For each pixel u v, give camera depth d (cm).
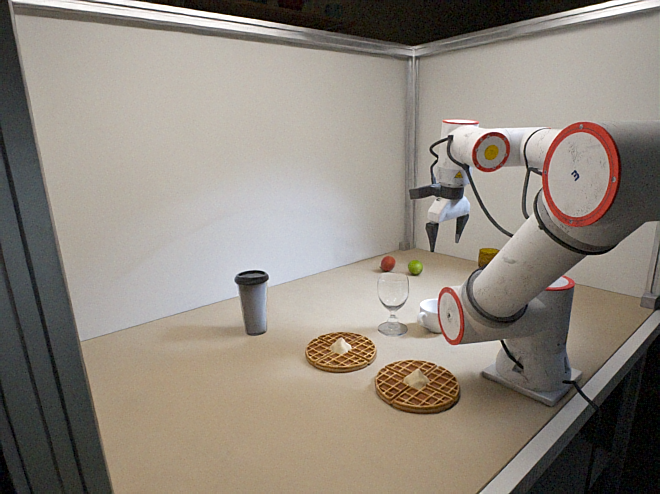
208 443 73.3
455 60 161.4
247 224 140.4
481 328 75.7
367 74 162.1
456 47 156.3
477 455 68.2
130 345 110.5
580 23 125.2
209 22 116.0
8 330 20.4
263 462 68.5
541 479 133.6
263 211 143.5
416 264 155.2
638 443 177.3
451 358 98.4
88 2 97.7
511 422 75.7
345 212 168.1
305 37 136.7
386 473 65.3
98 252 112.4
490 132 78.7
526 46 140.1
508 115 149.7
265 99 136.0
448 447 70.3
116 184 112.1
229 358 102.2
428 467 66.2
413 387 84.7
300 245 156.5
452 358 98.3
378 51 159.4
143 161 115.5
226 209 134.4
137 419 80.3
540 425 74.5
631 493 152.7
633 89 119.4
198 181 126.7
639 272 127.4
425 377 86.4
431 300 116.0
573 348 100.4
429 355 100.1
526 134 81.0
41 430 22.1
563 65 132.5
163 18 108.2
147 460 69.7
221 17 117.9
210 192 129.8
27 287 21.3
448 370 90.3
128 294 119.5
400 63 172.6
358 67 158.6
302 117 146.6
